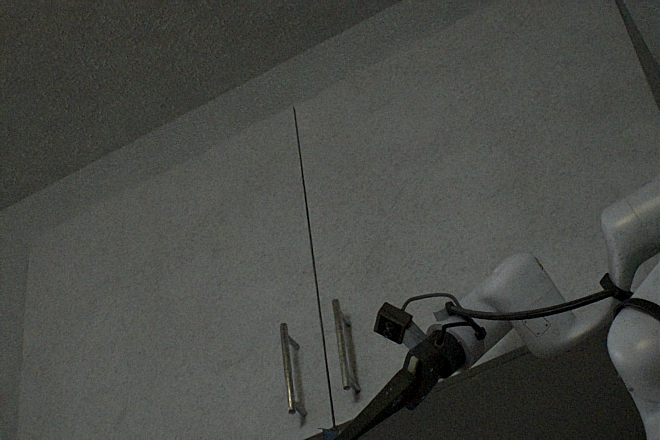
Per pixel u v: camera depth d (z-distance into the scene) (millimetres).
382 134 2411
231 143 2613
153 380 2347
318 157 2463
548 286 1829
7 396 3065
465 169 2259
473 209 2199
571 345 1826
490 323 1863
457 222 2200
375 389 2088
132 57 3204
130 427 2309
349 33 3192
